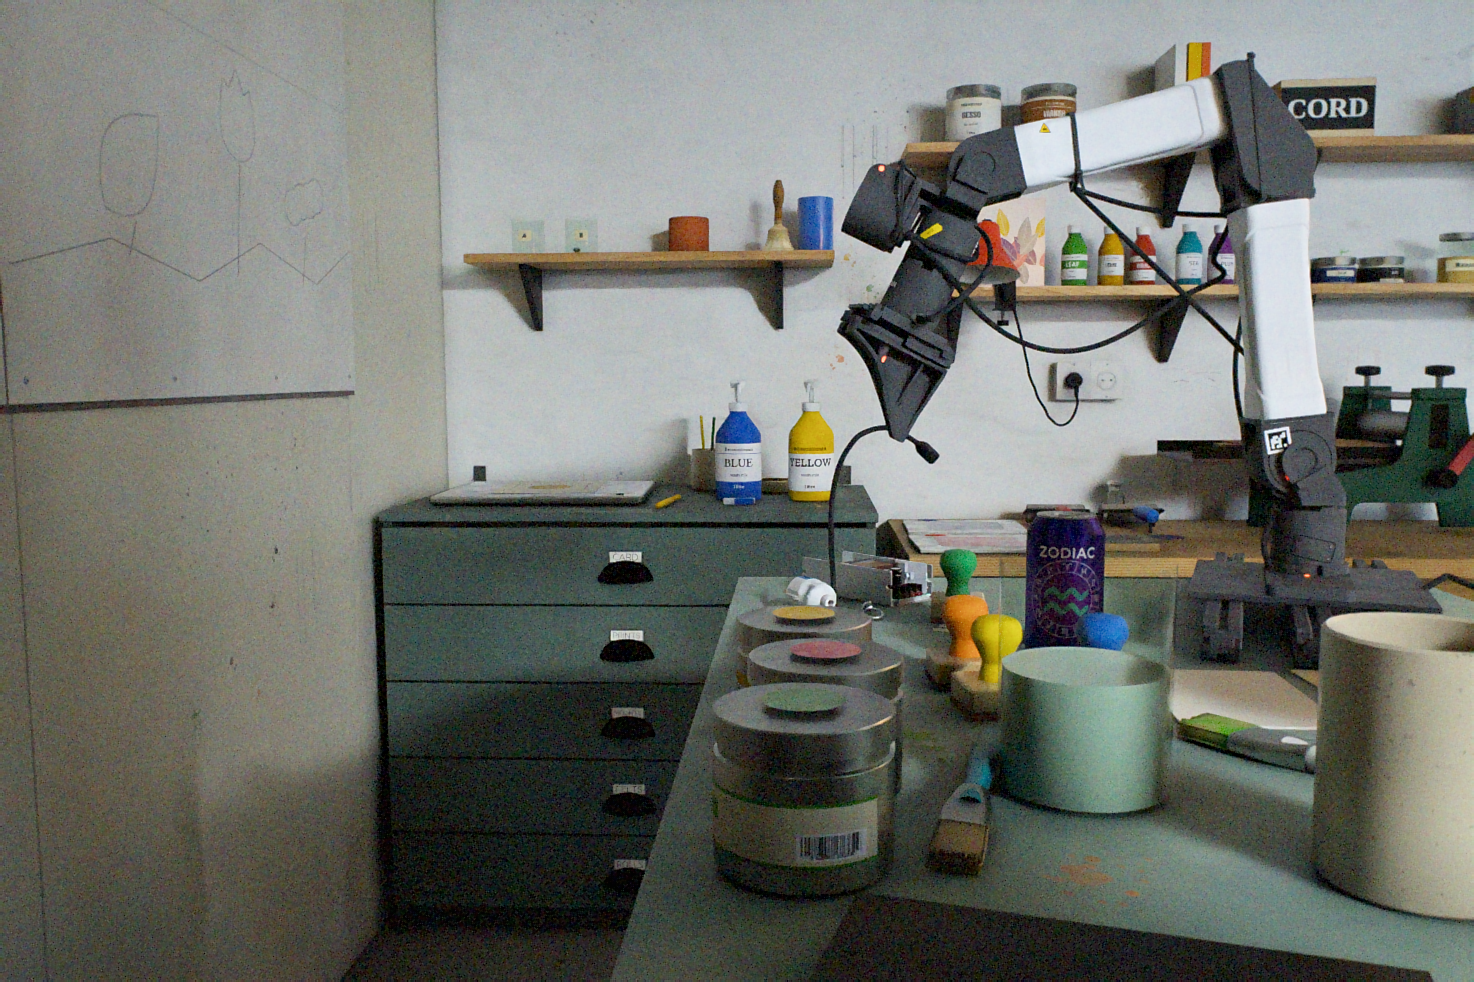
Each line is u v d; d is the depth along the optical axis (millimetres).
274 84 1896
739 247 2750
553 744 2296
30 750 1310
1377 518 2734
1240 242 1078
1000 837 601
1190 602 1205
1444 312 2682
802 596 1140
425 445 2676
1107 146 1073
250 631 1830
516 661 2284
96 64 1419
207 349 1684
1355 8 2629
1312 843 560
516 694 2291
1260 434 1073
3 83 1254
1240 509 2748
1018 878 552
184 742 1635
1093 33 2663
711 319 2769
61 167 1352
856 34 2690
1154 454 2746
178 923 1620
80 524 1400
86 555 1412
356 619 2265
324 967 2113
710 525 2752
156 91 1551
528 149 2753
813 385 2427
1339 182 2667
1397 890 512
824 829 526
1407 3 2622
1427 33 2626
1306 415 1063
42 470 1330
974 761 668
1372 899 520
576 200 2759
